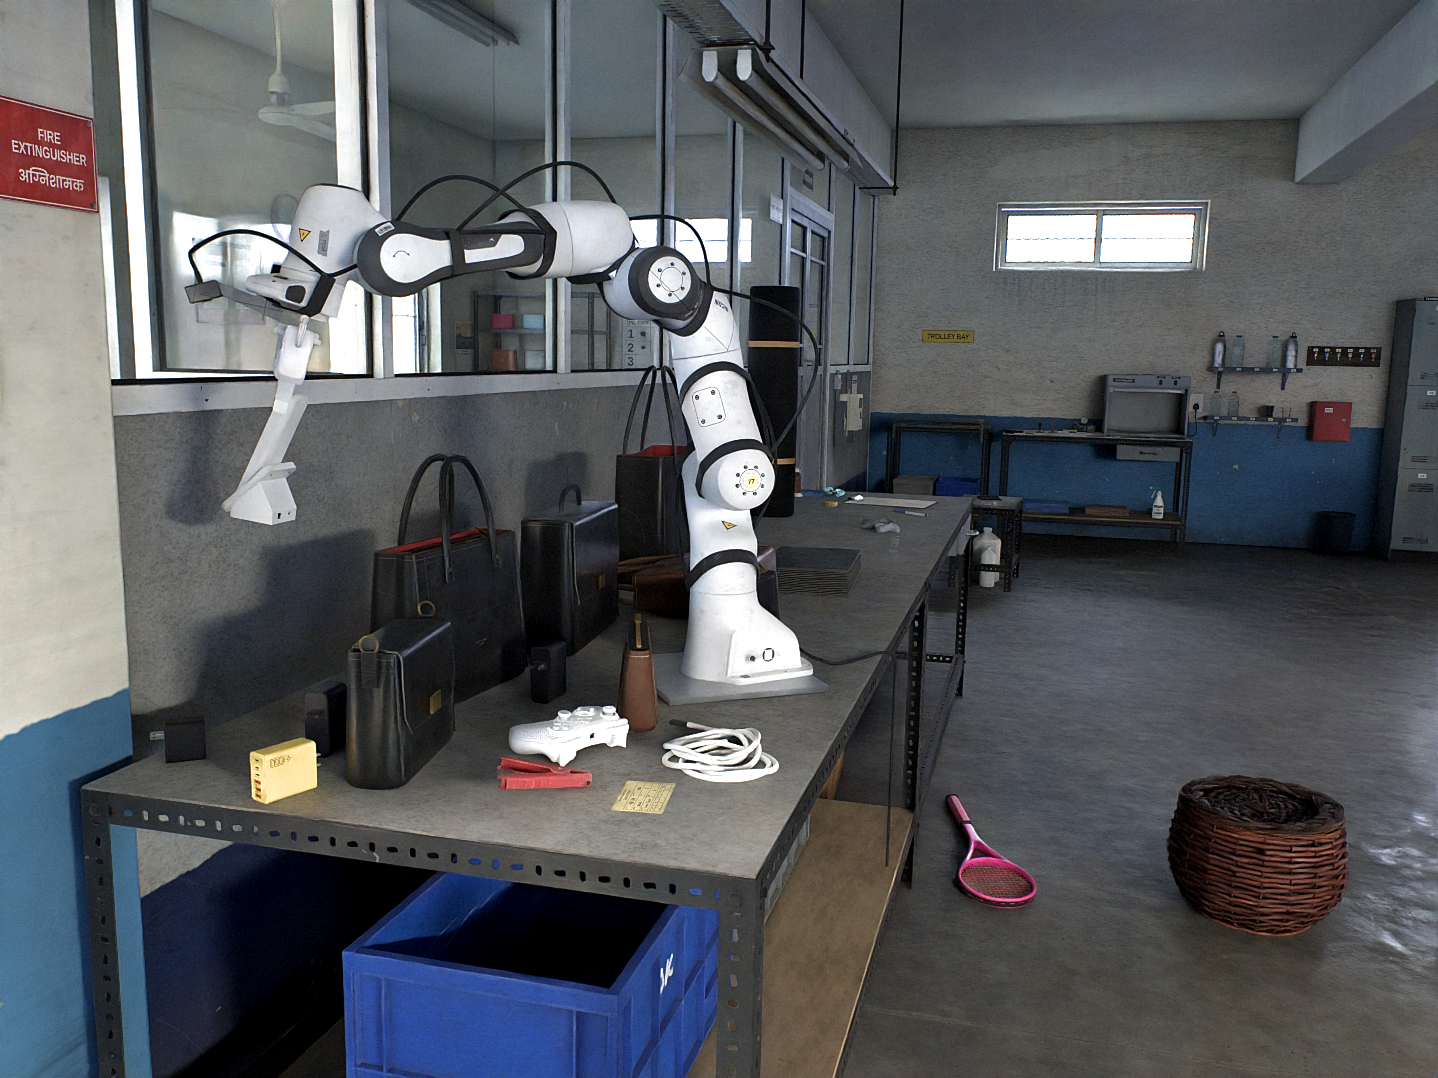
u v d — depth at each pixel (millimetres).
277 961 2304
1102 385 9044
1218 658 5494
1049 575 7524
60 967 1510
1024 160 8958
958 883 3064
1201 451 8930
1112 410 9010
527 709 1809
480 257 1655
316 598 2358
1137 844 3360
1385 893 3078
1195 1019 2470
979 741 4236
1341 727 4483
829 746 1666
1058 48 6680
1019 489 9314
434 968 1603
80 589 1503
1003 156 8992
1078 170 8870
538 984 1565
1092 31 6321
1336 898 2848
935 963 2678
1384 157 8343
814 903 2516
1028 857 3257
